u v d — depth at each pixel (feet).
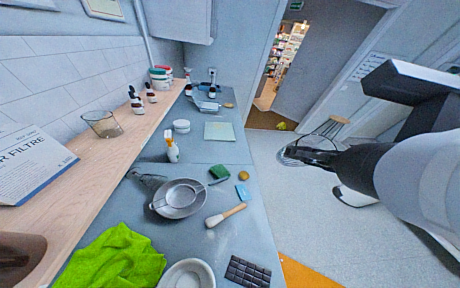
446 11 4.490
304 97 9.189
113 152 1.147
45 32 1.026
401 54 5.473
